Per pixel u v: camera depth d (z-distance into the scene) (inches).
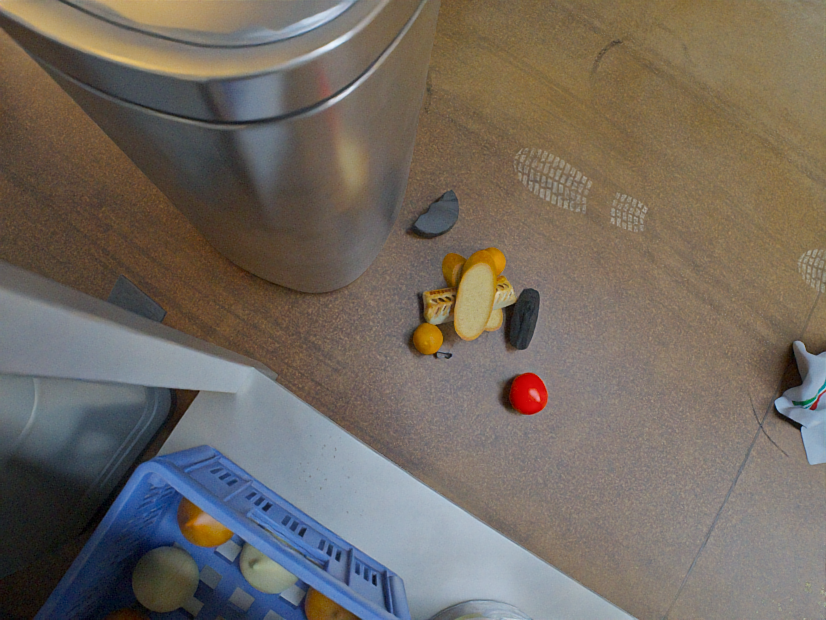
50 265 30.86
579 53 35.95
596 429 31.28
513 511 30.15
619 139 34.87
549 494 30.44
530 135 34.41
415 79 16.45
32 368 8.06
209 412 22.44
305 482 22.20
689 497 30.91
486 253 30.50
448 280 31.82
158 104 10.99
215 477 18.97
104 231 31.45
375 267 32.12
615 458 31.05
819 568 30.63
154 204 31.95
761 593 30.13
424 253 32.47
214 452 21.26
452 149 33.82
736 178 35.07
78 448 19.95
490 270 29.73
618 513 30.48
